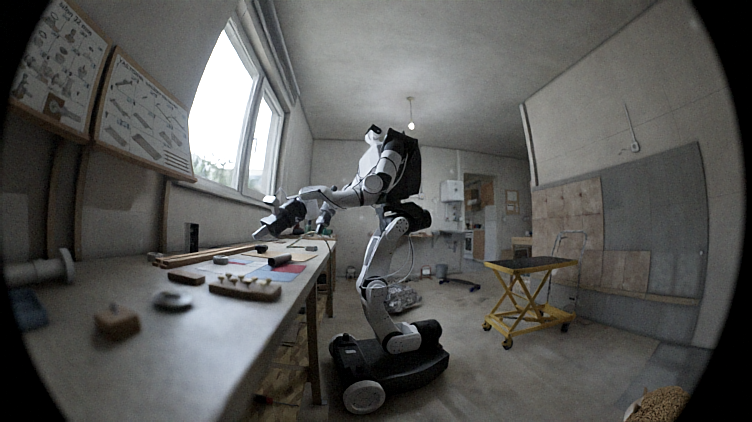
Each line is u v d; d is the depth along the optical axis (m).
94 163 0.278
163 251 0.568
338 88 2.510
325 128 3.685
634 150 0.899
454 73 2.089
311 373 0.813
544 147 2.078
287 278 0.543
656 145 0.686
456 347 1.381
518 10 1.089
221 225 1.080
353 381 0.816
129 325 0.124
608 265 1.137
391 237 1.094
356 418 0.714
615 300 0.981
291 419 0.490
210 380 0.119
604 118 1.199
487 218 5.006
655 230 0.705
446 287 3.165
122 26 0.232
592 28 0.894
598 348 0.780
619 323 0.863
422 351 1.092
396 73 2.197
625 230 1.010
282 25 1.452
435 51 1.792
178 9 0.434
